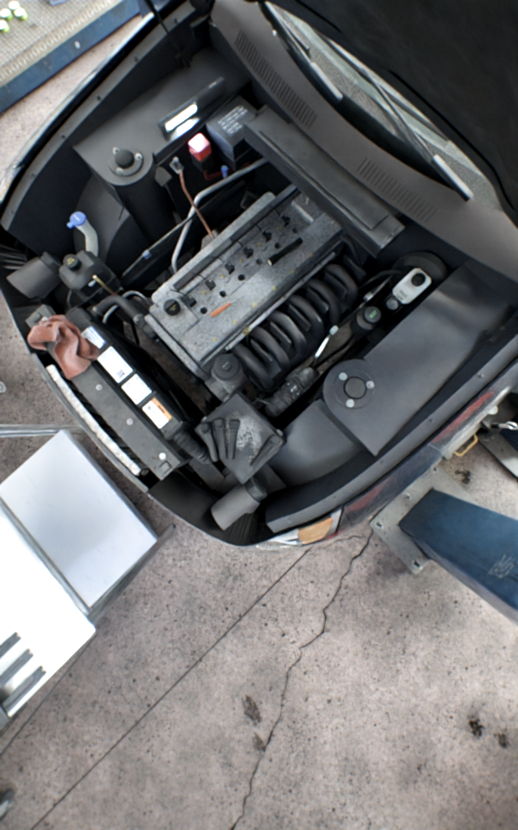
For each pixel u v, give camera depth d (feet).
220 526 2.509
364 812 4.166
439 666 4.421
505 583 2.704
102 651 4.531
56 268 3.032
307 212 2.870
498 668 4.404
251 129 2.492
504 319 2.446
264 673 4.446
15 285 2.900
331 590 4.603
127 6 6.076
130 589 4.656
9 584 2.386
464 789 4.186
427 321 2.455
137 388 2.555
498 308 2.461
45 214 2.971
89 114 2.696
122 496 4.252
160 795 4.238
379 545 4.687
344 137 2.322
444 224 2.237
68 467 4.212
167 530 4.474
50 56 5.838
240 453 2.503
